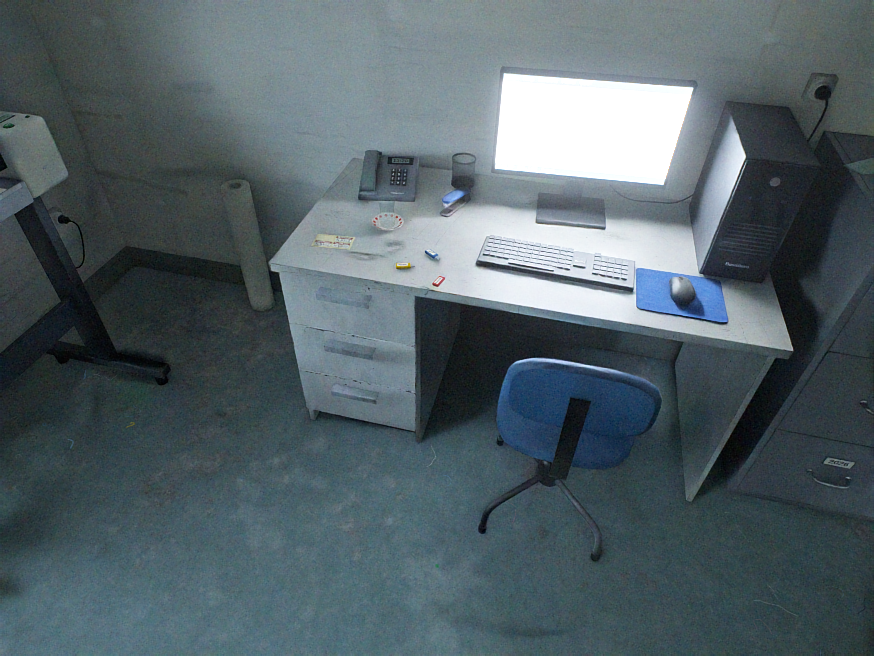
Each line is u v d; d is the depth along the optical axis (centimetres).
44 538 179.8
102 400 221.8
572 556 178.0
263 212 244.4
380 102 200.0
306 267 163.4
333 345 179.6
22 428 211.3
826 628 163.4
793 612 166.5
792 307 170.8
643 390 121.1
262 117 215.1
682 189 193.6
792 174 138.3
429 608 165.8
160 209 257.9
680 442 211.0
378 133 207.7
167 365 224.2
